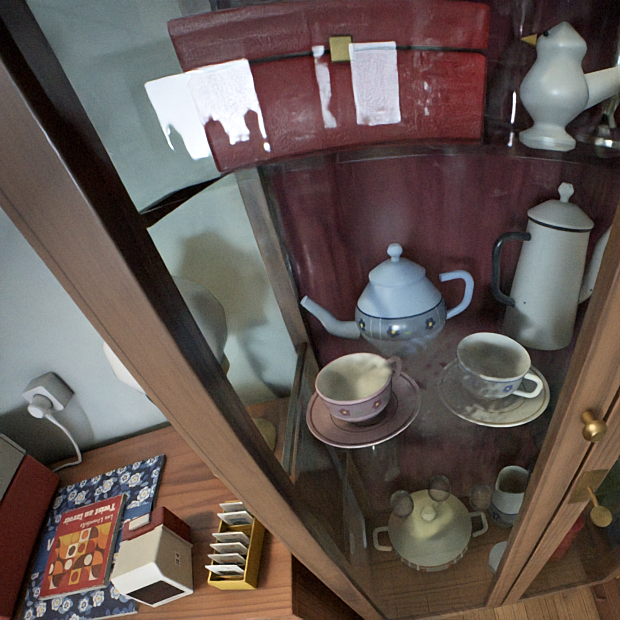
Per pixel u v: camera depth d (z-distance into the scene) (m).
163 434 0.576
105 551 0.430
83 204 0.076
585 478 0.368
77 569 0.411
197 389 0.174
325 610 0.568
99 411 0.512
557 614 1.194
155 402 0.170
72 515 0.460
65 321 0.350
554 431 0.298
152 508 0.488
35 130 0.051
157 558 0.363
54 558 0.417
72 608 0.387
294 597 0.441
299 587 0.468
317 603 0.533
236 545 0.415
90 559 0.421
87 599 0.397
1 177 0.056
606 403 0.264
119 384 0.484
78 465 0.540
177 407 0.179
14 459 0.401
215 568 0.400
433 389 0.230
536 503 0.401
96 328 0.119
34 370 0.385
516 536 0.484
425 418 0.254
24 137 0.051
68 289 0.098
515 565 0.599
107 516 0.462
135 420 0.565
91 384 0.458
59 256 0.086
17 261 0.253
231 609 0.419
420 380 0.221
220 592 0.430
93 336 0.391
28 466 0.432
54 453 0.548
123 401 0.517
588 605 1.209
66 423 0.501
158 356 0.146
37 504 0.448
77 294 0.102
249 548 0.429
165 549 0.387
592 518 0.367
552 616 1.191
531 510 0.415
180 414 0.185
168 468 0.534
